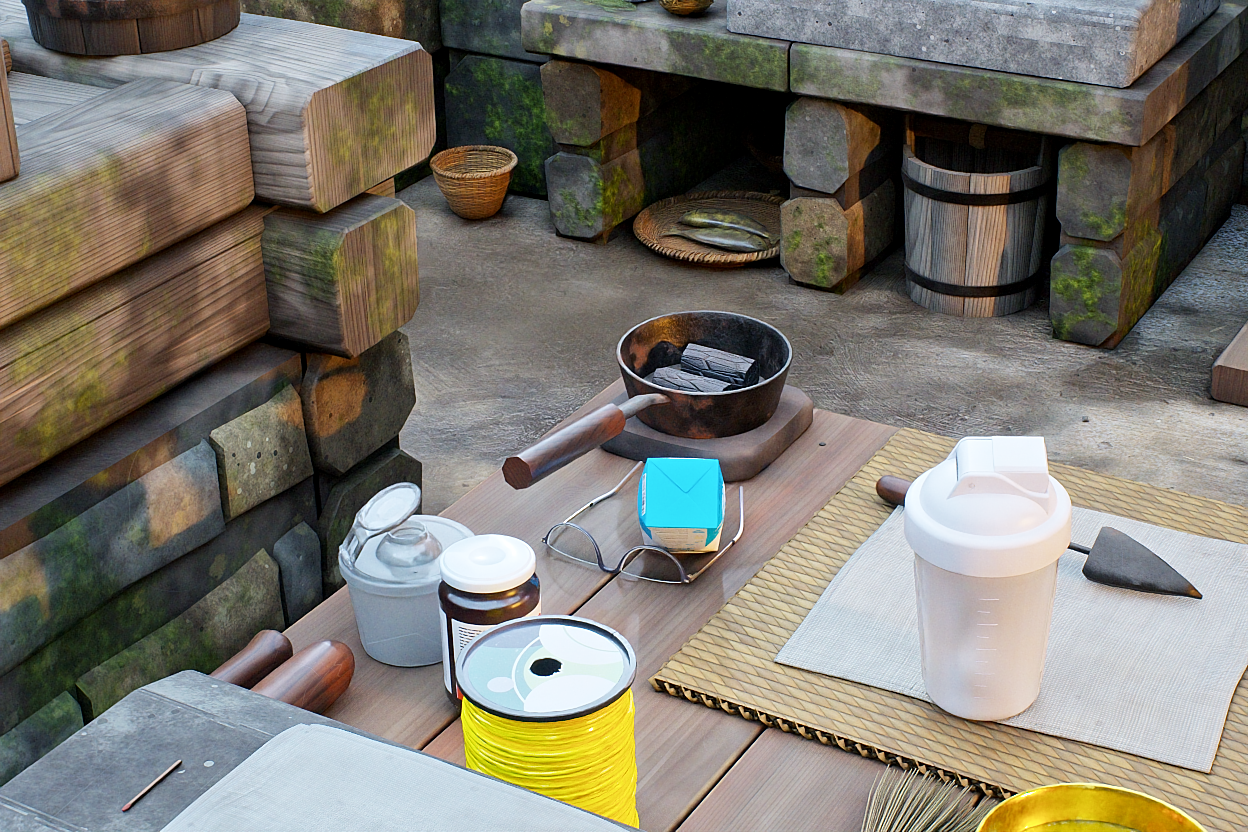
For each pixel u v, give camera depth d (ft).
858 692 4.814
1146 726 4.659
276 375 6.268
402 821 3.670
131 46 6.247
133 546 5.810
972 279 9.994
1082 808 4.230
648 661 5.006
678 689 4.861
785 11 9.785
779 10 9.800
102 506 5.704
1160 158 9.621
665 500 5.054
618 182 10.954
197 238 6.008
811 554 5.378
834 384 9.464
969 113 9.456
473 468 8.813
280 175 6.048
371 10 11.111
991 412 9.176
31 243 5.364
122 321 5.747
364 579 4.884
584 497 5.744
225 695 4.108
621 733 4.039
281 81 6.008
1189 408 9.168
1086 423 9.061
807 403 6.044
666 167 11.405
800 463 5.895
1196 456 8.766
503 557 4.685
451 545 4.748
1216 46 9.855
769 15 9.838
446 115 11.731
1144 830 4.191
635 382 5.816
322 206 6.072
